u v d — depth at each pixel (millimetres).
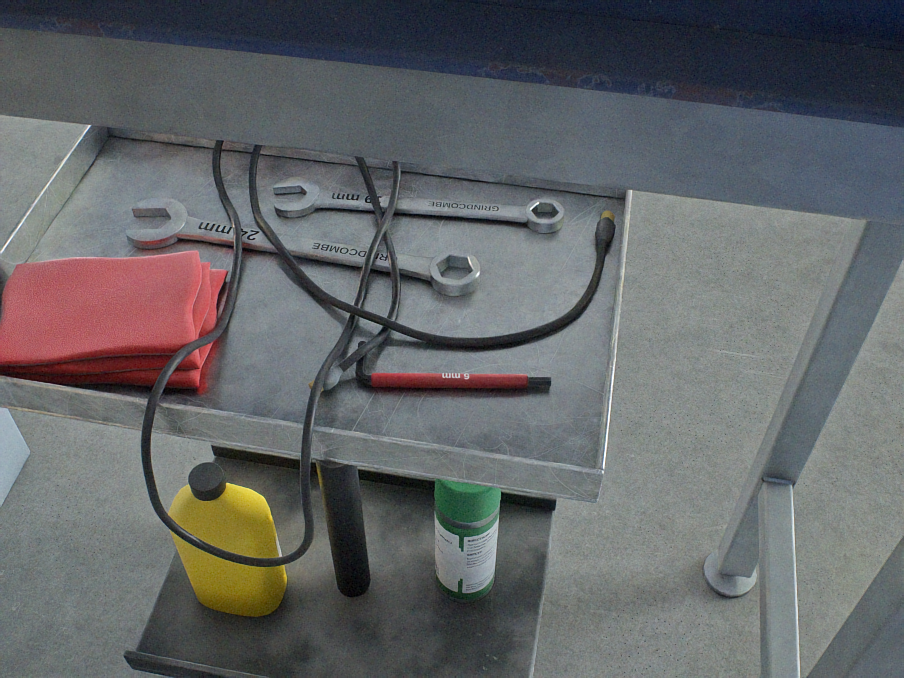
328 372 679
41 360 671
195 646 1049
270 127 394
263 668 1034
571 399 683
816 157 358
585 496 627
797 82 339
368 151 394
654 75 341
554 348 713
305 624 1068
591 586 1193
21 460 1289
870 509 1267
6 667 1116
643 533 1242
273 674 1030
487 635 1061
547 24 361
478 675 1032
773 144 357
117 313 699
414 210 801
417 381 681
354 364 702
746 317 1488
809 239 1603
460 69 346
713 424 1355
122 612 1164
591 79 340
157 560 1210
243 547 960
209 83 383
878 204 368
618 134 367
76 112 406
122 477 1289
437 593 1094
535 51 350
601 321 731
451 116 374
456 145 384
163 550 1219
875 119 331
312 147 398
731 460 1316
